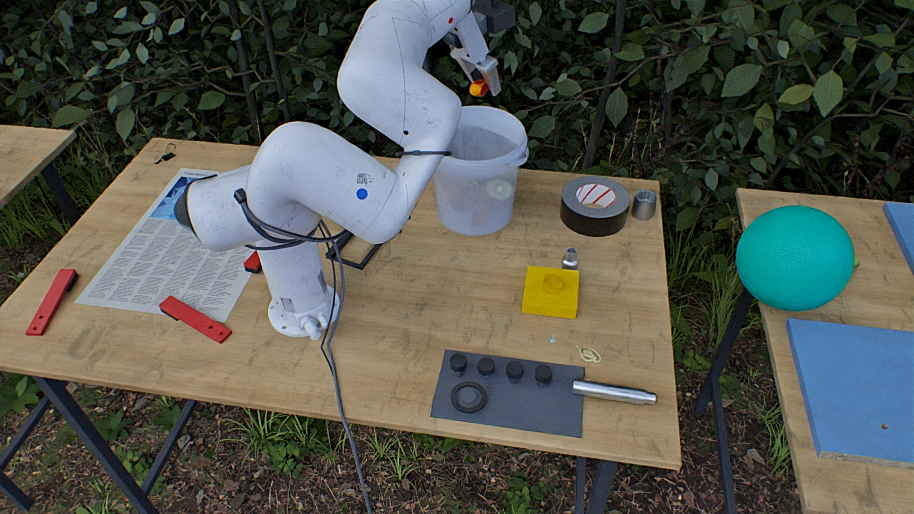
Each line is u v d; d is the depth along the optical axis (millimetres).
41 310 1159
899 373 1018
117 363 1087
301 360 1084
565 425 980
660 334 1108
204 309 1170
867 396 989
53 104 2074
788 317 1129
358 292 1194
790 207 1083
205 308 1172
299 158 662
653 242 1275
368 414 1006
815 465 929
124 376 1067
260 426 1781
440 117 707
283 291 1064
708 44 2063
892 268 1210
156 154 1529
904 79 1843
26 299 1197
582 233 1291
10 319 1162
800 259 1023
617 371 1055
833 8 1735
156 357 1094
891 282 1184
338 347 1102
